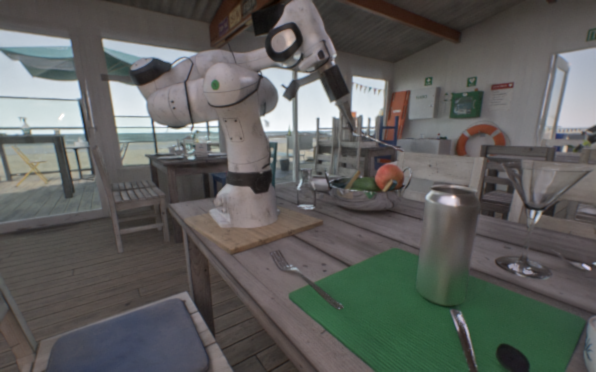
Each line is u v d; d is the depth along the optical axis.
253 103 0.603
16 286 1.824
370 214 0.823
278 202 0.971
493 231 0.672
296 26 0.736
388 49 5.064
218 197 0.769
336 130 4.728
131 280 1.882
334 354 0.310
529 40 3.942
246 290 0.437
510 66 4.164
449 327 0.344
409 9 3.776
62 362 0.627
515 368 0.268
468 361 0.280
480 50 4.452
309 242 0.621
